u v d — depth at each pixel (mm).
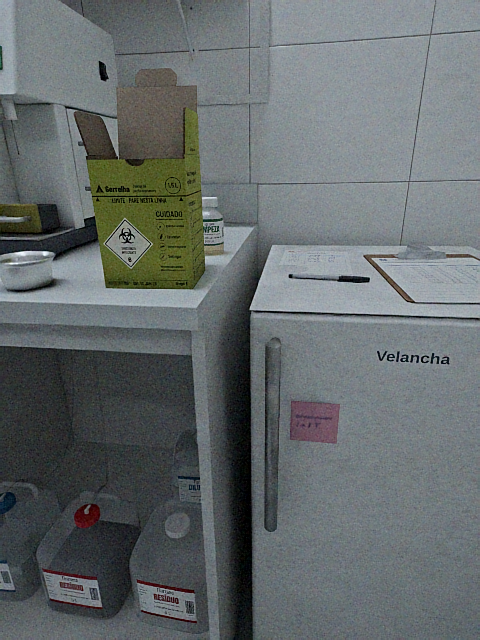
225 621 799
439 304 610
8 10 595
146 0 962
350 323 586
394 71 941
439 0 885
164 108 564
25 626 900
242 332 883
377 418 637
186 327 482
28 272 530
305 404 645
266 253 1140
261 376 640
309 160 1035
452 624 776
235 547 906
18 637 880
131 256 527
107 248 526
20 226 692
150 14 971
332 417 646
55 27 691
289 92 986
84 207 796
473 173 993
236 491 886
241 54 972
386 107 969
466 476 652
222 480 699
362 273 782
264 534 765
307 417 653
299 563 779
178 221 504
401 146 994
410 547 724
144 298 504
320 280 742
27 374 1209
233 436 809
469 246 991
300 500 722
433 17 897
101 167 489
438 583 744
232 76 992
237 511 916
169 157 571
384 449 657
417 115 966
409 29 909
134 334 556
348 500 706
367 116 981
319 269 816
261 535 767
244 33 956
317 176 1046
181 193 491
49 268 555
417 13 897
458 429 624
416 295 642
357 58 942
